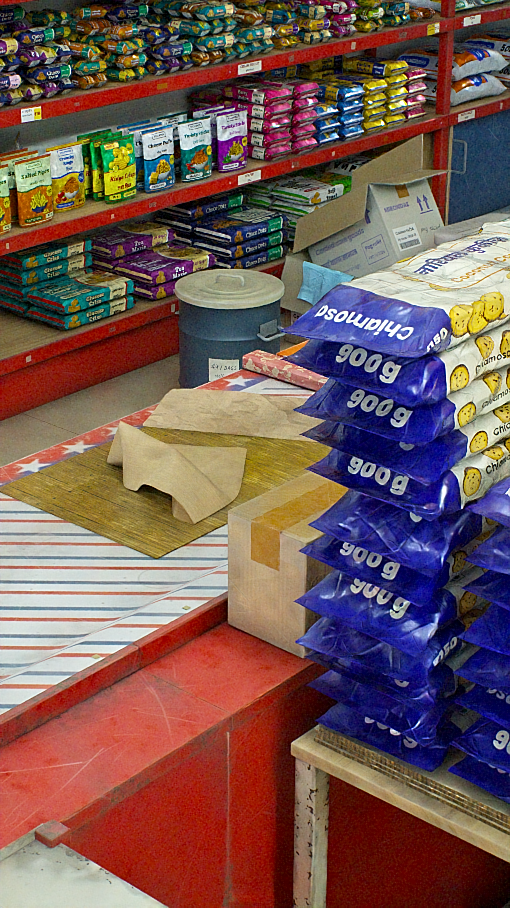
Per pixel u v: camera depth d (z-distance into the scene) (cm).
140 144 491.7
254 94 523.5
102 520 235.8
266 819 203.2
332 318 169.1
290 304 520.0
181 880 192.5
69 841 165.5
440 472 169.5
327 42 535.2
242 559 203.0
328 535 185.9
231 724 190.7
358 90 553.4
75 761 181.0
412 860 236.9
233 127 513.8
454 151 614.0
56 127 504.2
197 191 503.7
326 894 220.1
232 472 249.1
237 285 472.7
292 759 204.1
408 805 186.6
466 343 169.2
